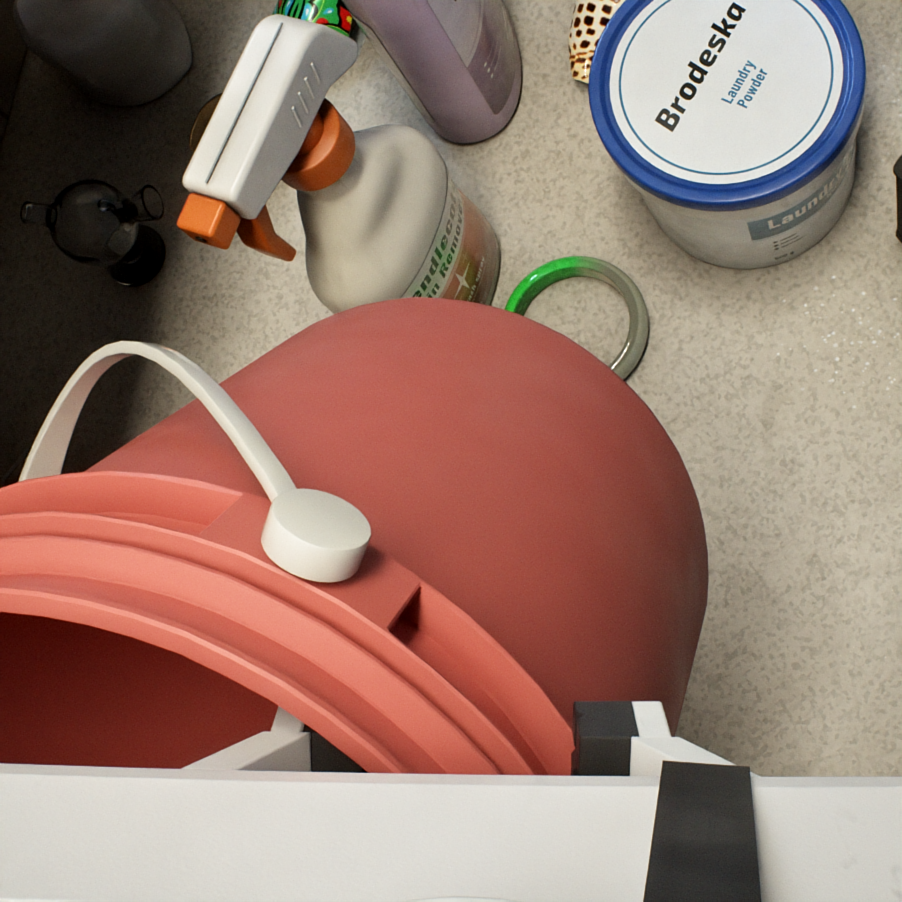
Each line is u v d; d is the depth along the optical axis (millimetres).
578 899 176
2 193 865
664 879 161
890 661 679
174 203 832
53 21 800
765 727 687
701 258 738
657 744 237
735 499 714
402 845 188
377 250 646
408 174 649
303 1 796
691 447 726
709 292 740
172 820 193
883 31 747
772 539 706
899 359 709
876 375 710
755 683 693
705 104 651
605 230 762
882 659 680
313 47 554
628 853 186
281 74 548
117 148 851
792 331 725
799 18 648
